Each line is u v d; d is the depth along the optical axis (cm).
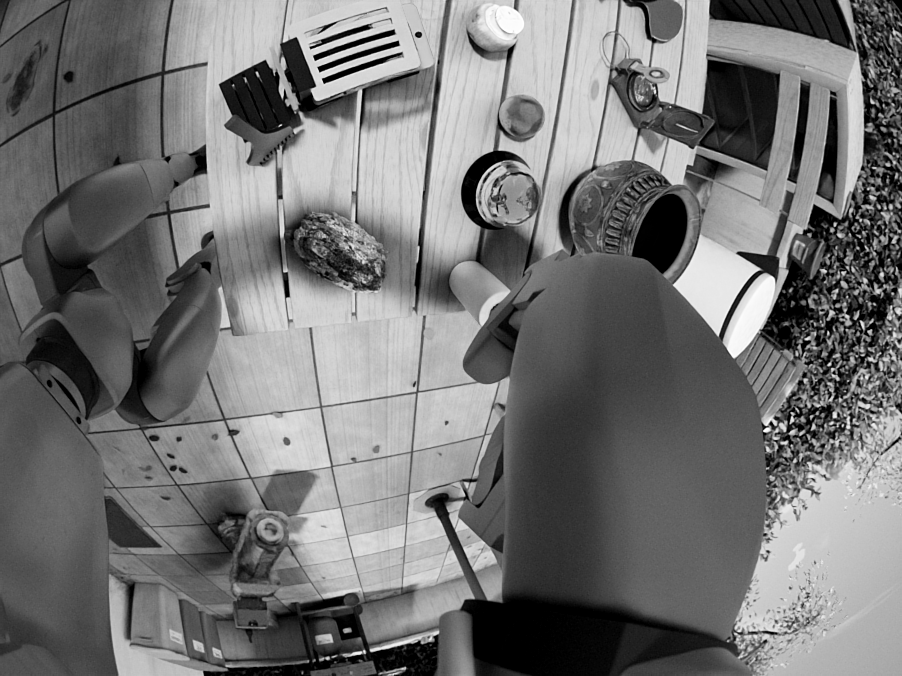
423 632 291.0
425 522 227.5
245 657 227.1
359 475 169.6
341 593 272.9
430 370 144.9
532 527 5.2
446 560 296.0
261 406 124.2
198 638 188.2
